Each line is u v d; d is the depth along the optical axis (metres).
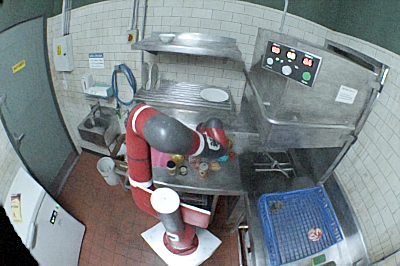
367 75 0.620
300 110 0.700
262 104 0.746
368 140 0.736
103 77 1.242
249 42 1.201
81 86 1.255
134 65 1.224
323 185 1.052
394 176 0.451
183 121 1.497
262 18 1.106
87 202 1.140
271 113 0.751
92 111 1.398
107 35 1.054
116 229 1.043
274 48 0.583
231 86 1.381
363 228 0.509
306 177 1.158
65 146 1.358
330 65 0.593
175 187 0.948
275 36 0.768
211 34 1.156
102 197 1.304
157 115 0.428
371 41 0.718
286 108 0.689
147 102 1.410
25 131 0.604
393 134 0.535
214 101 1.078
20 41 0.385
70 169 1.377
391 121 0.565
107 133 1.256
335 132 0.796
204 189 0.966
